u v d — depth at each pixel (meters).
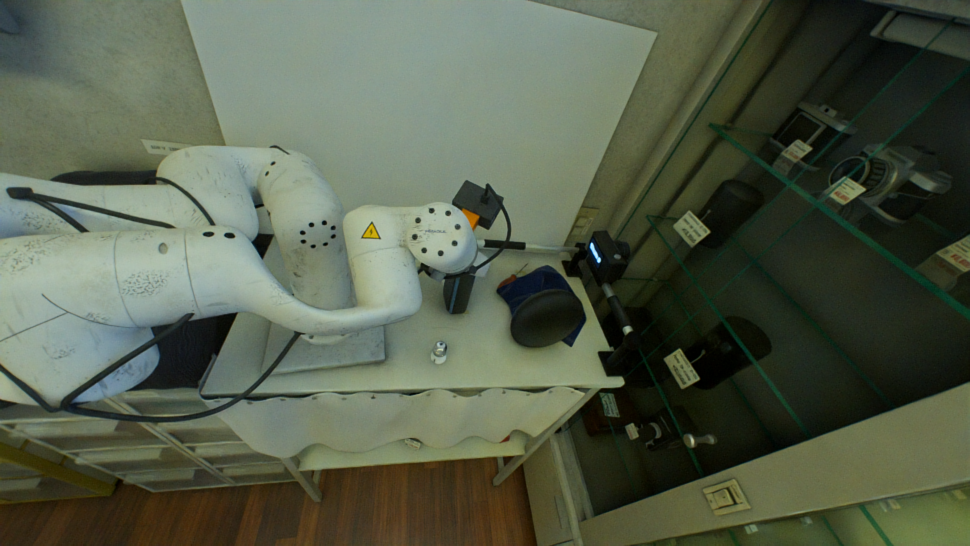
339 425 0.673
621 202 0.923
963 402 0.348
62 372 0.252
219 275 0.282
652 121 0.761
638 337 0.667
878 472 0.406
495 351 0.709
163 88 0.608
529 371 0.692
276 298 0.303
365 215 0.369
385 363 0.642
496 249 0.936
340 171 0.729
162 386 0.669
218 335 0.693
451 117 0.683
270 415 0.599
